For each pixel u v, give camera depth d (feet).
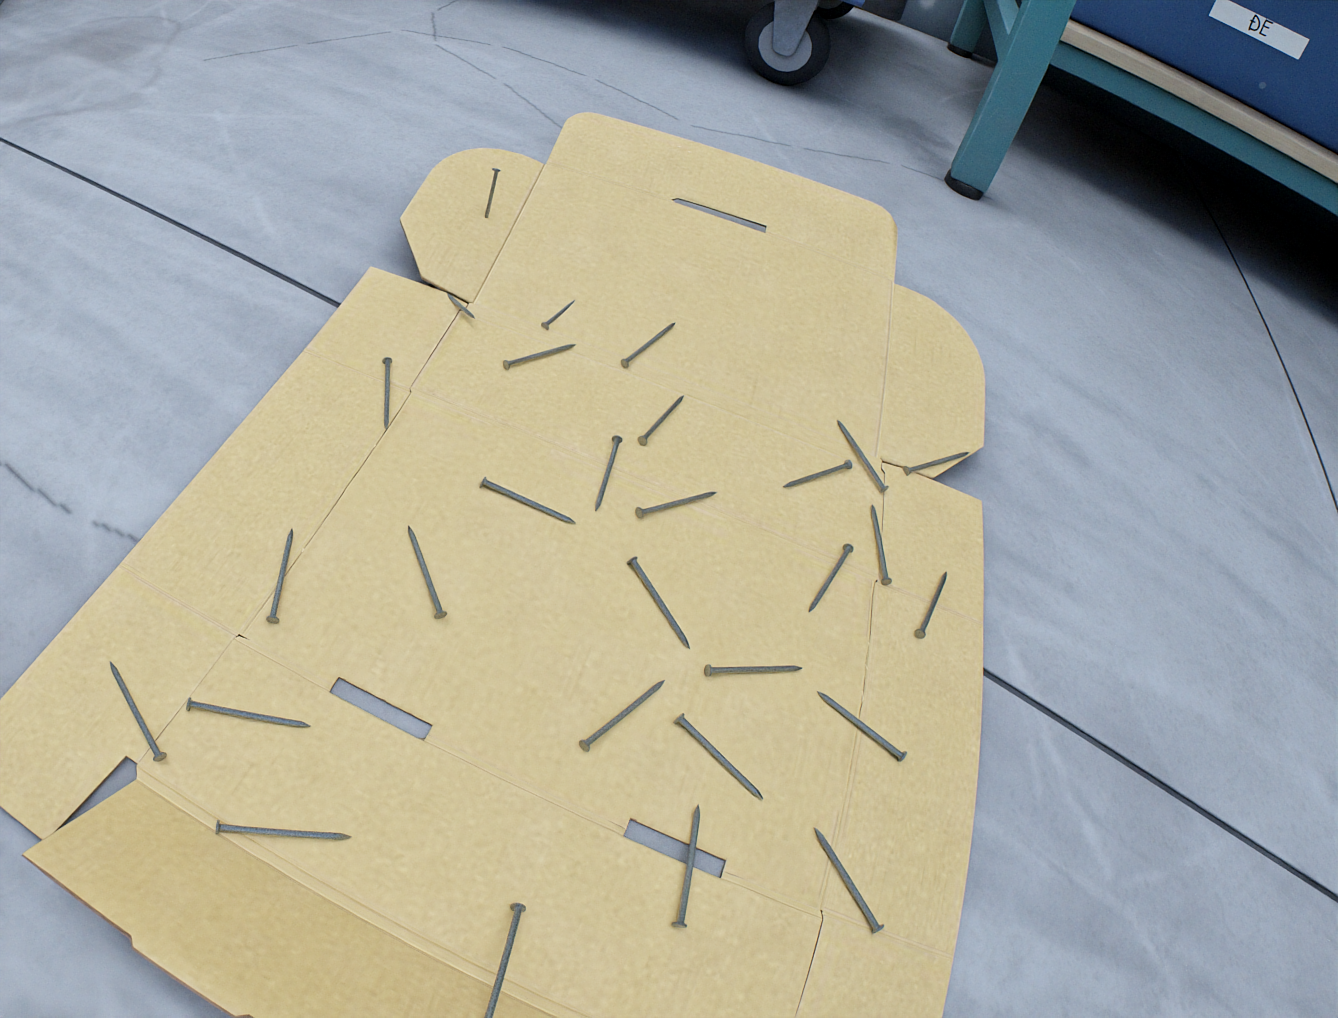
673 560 1.068
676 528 1.108
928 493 1.073
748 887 0.717
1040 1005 0.500
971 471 1.113
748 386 1.281
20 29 3.028
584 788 0.846
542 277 1.512
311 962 0.662
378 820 0.846
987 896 0.624
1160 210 1.770
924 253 1.600
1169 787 0.625
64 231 1.827
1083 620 0.858
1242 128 1.238
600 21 2.779
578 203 1.610
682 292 1.426
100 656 1.032
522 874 0.778
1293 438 0.994
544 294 1.487
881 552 1.008
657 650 0.968
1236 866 0.500
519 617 1.032
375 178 1.910
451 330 1.465
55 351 1.514
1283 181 1.189
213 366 1.453
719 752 0.839
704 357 1.335
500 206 1.629
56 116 2.320
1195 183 1.941
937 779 0.749
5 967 0.738
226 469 1.262
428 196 1.637
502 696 0.950
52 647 1.043
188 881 0.736
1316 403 1.050
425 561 1.113
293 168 1.968
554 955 0.701
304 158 2.004
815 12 2.112
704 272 1.443
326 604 1.075
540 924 0.730
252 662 1.017
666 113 2.156
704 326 1.372
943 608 0.928
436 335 1.456
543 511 1.153
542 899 0.752
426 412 1.325
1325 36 0.961
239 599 1.090
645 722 0.896
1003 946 0.571
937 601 0.939
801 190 1.499
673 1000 0.638
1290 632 0.700
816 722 0.851
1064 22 1.314
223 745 0.931
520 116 2.143
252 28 2.785
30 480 1.282
